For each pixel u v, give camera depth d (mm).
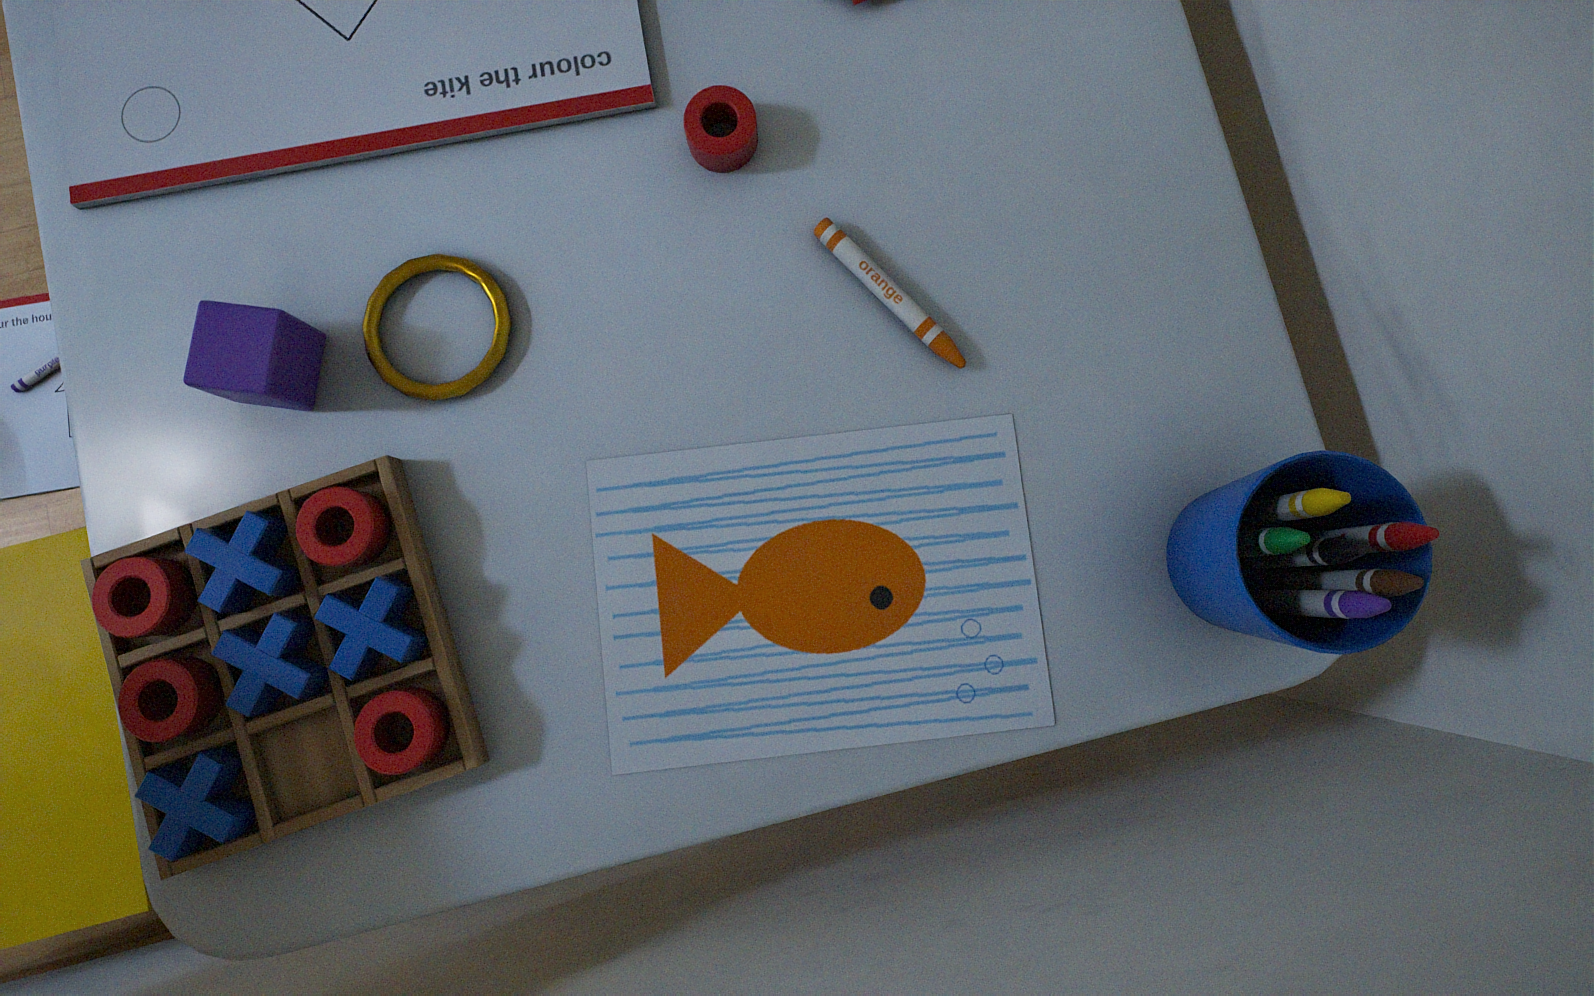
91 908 646
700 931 446
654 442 432
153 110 446
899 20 455
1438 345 399
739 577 423
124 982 648
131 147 444
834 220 444
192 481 431
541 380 435
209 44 450
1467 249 371
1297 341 498
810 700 417
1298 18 435
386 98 446
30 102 453
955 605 421
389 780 407
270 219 446
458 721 402
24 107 453
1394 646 480
